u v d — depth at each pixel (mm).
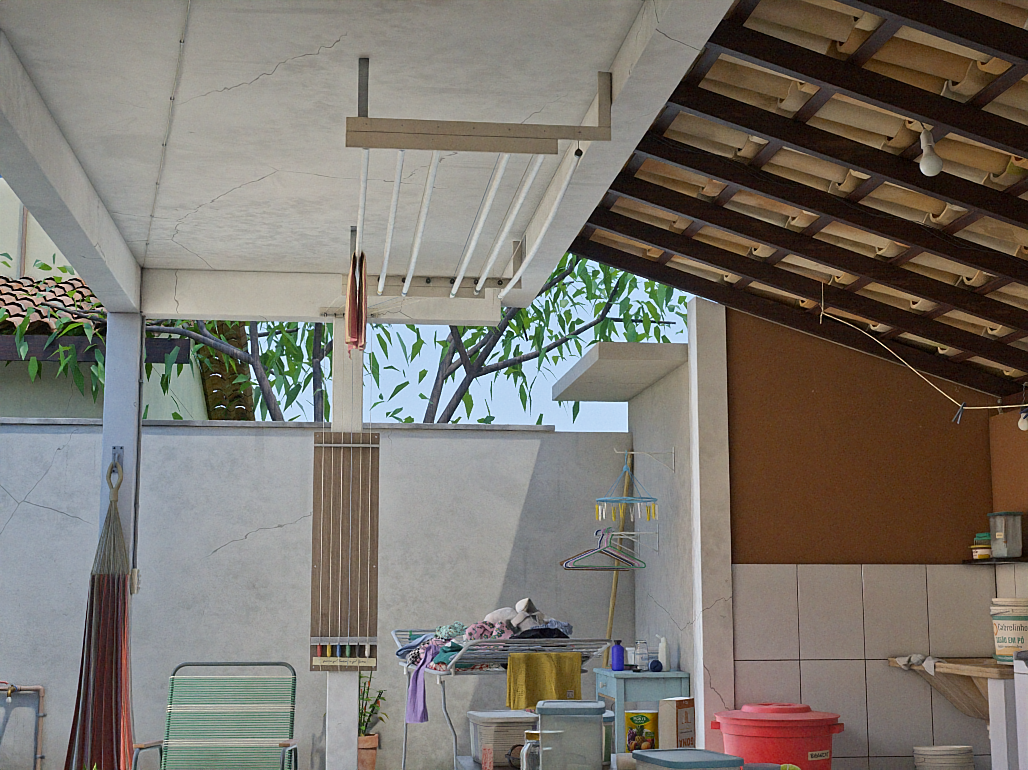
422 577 8120
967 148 4803
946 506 6996
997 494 6984
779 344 7009
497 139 4222
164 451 8042
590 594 8224
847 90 4344
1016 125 4393
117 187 5569
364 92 4224
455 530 8181
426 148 4191
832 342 7041
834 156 4869
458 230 6227
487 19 3959
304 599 8021
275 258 6734
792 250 5918
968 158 4831
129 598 6592
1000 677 5715
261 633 7965
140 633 7885
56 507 7926
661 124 5262
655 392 7806
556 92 4531
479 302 7109
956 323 6585
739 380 6958
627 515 8317
